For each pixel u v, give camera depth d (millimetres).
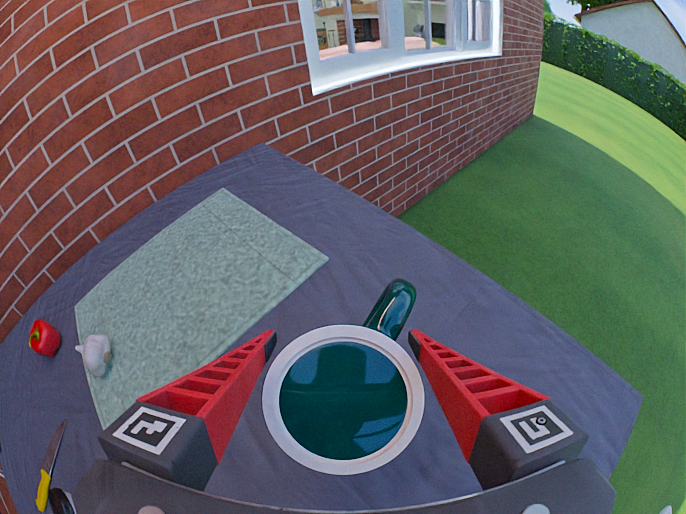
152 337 358
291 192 572
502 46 1532
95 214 575
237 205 558
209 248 479
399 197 1588
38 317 395
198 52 561
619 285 1098
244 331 359
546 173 1876
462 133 1729
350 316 366
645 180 1763
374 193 1411
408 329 343
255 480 226
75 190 499
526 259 1343
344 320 363
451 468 218
